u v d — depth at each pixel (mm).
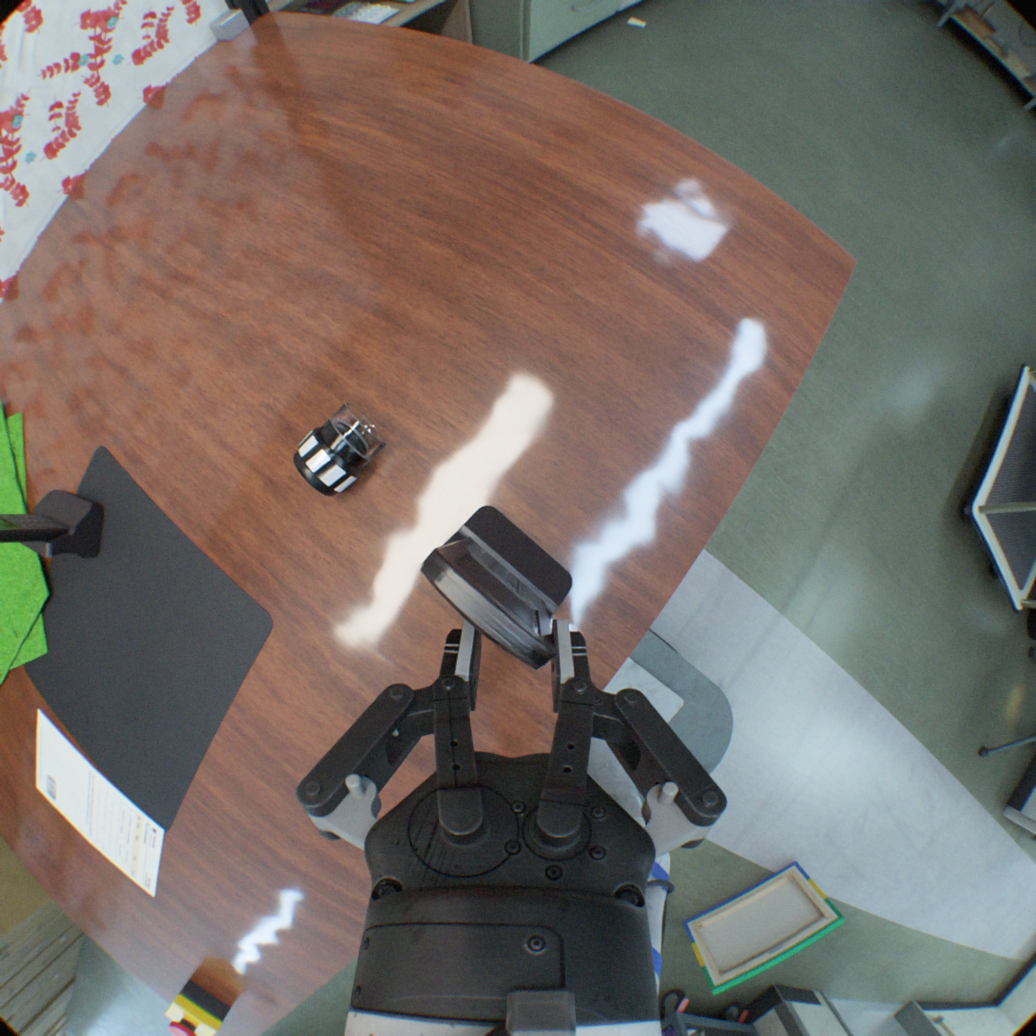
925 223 1100
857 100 1113
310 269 335
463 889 80
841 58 1120
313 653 330
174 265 336
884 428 1084
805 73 1114
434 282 335
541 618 227
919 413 1086
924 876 1052
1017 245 1104
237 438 333
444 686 162
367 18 700
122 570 329
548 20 866
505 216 336
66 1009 1012
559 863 105
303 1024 1042
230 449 332
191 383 334
